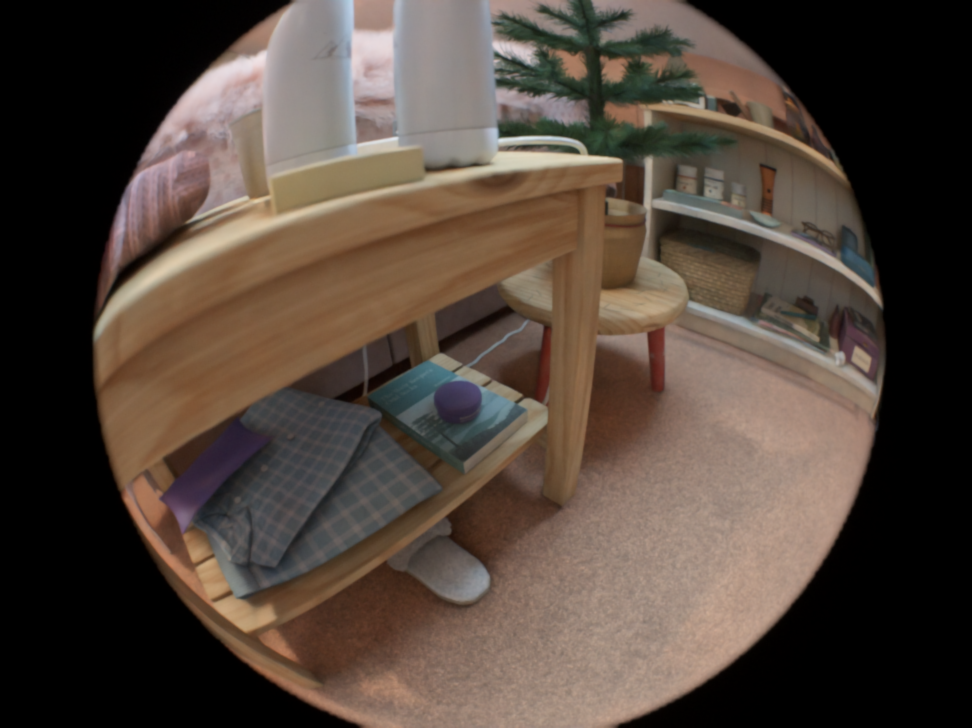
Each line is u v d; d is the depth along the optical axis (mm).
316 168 153
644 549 444
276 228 134
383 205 167
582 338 386
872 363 518
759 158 774
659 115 772
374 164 168
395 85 212
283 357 175
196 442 495
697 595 359
